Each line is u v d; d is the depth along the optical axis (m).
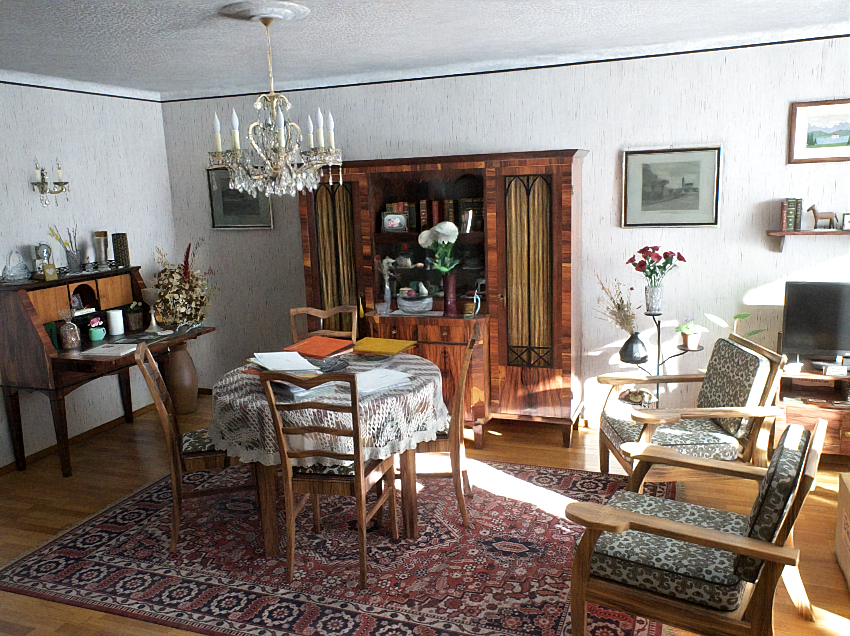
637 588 2.707
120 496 4.419
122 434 5.531
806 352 4.447
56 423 4.679
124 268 5.368
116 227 5.682
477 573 3.387
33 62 4.477
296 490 3.344
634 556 2.699
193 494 3.690
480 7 3.427
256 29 3.721
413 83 5.273
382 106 5.392
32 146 4.971
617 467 4.544
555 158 4.546
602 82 4.807
